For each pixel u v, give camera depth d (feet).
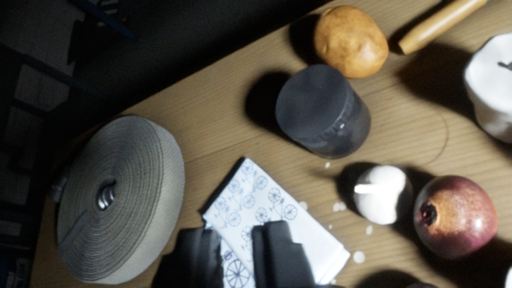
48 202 2.701
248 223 1.560
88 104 8.526
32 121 8.336
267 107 1.778
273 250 0.297
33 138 8.239
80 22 9.283
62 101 9.135
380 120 1.422
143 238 1.748
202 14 7.073
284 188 1.569
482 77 1.037
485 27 1.306
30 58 6.736
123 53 8.377
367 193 1.218
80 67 9.454
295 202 1.454
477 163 1.177
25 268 6.034
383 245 1.261
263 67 1.885
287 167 1.596
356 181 1.395
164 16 7.877
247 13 6.300
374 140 1.409
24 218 5.828
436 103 1.319
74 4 9.266
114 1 8.690
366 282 1.252
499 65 1.029
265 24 5.943
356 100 1.318
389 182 1.196
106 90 8.251
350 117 1.287
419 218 1.069
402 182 1.197
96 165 2.206
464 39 1.336
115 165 2.085
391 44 1.505
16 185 7.638
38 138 8.336
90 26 8.886
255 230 0.332
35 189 6.699
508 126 1.099
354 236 1.329
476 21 1.332
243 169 1.657
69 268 2.003
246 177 1.635
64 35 9.763
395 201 1.180
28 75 8.581
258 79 1.877
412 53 1.438
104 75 8.551
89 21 8.920
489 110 1.059
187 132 2.056
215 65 2.113
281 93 1.415
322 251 1.318
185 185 1.923
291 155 1.605
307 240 1.369
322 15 1.491
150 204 1.798
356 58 1.387
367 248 1.288
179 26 7.399
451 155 1.231
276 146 1.669
